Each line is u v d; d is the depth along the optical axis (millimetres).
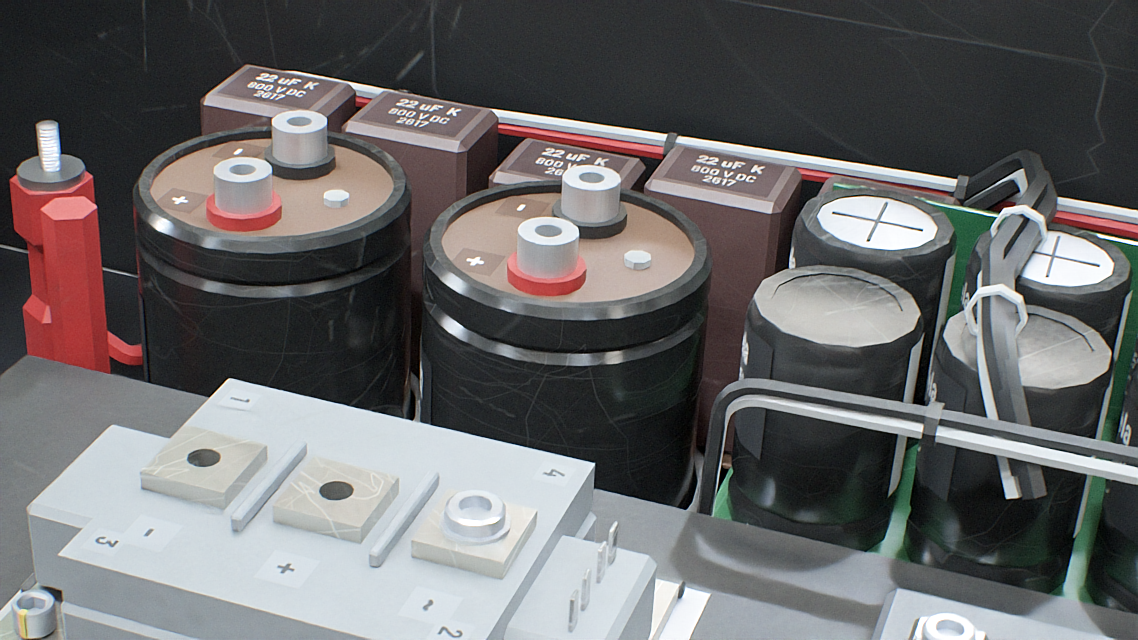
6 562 358
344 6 530
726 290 482
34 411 402
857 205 430
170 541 323
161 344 450
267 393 363
